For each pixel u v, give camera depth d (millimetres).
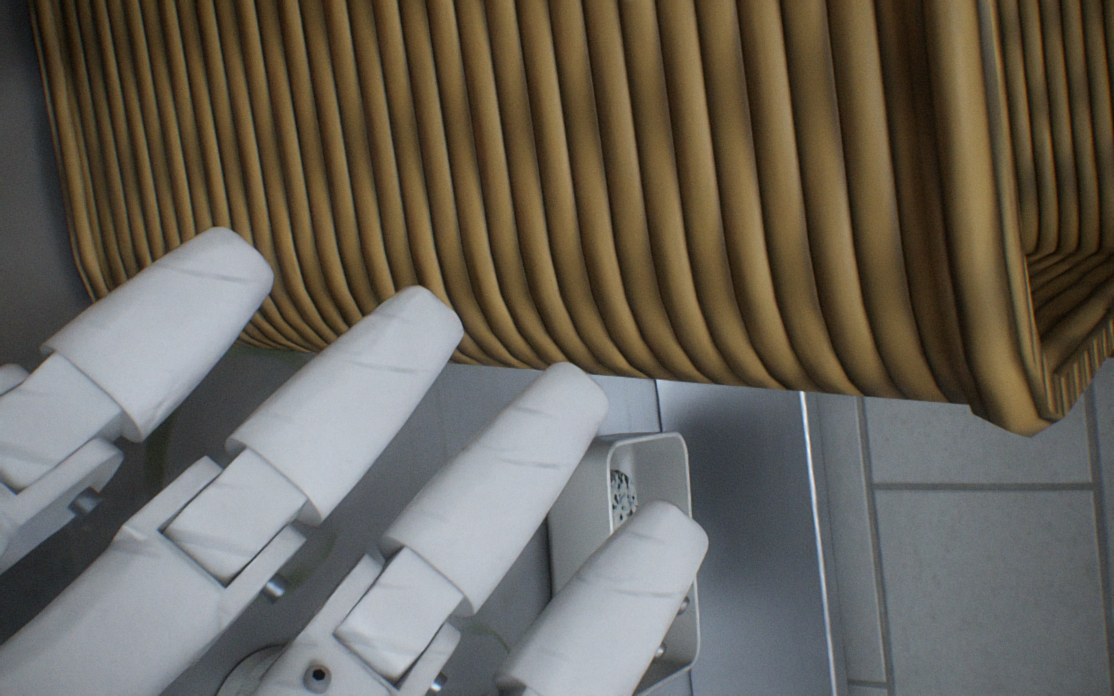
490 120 198
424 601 120
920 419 515
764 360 181
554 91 189
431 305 131
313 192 231
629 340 194
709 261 175
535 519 129
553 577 469
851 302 163
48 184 290
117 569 103
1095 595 483
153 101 262
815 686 538
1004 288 147
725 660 563
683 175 175
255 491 116
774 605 545
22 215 283
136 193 273
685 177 175
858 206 158
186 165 258
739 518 550
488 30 195
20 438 106
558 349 208
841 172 159
